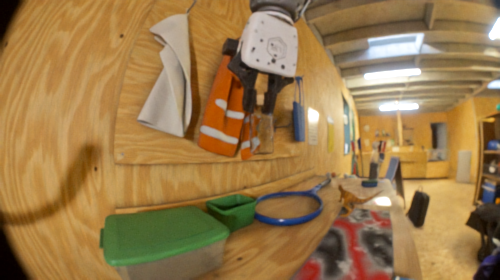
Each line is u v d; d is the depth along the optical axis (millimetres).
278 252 271
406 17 921
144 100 335
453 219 635
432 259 392
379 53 1729
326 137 1531
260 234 352
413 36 1255
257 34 200
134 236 143
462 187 1163
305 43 1267
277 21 206
